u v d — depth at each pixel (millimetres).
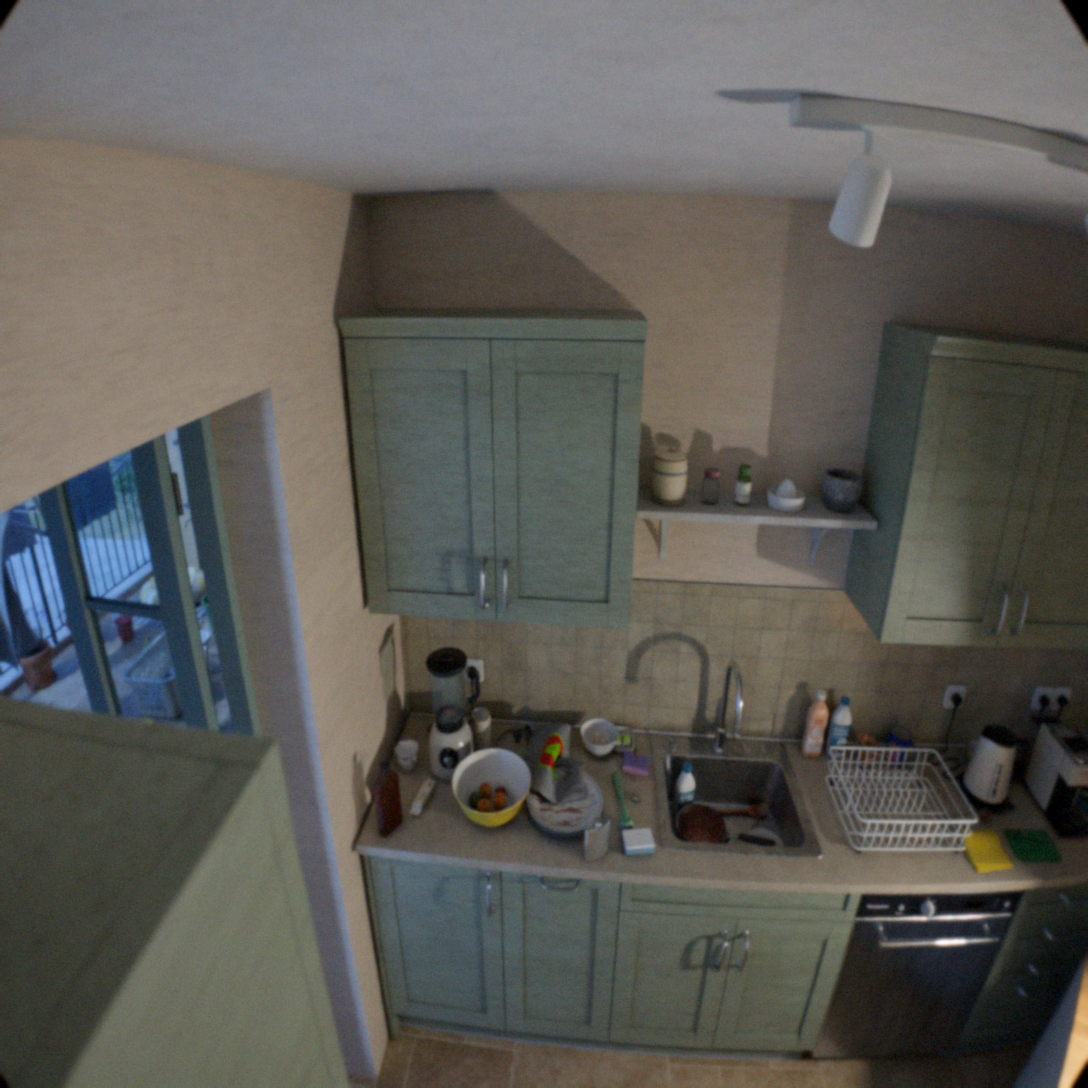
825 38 477
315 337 1553
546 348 1634
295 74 592
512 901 1945
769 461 1995
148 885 201
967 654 2120
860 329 1834
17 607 2848
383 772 1865
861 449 1949
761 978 1964
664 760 2234
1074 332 1743
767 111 748
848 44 483
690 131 902
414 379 1706
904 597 1745
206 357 1101
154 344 954
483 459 1750
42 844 210
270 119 776
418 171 1347
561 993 2077
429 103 747
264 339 1305
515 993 2090
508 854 1868
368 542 1871
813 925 1858
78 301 784
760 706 2273
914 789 2030
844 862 1813
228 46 490
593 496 1758
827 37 474
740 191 1648
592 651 2274
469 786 2041
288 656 1566
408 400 1727
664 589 2165
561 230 1842
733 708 2288
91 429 827
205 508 1418
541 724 2395
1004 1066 2016
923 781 2090
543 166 1297
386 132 914
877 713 2233
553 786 2062
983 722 2200
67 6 337
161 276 959
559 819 1958
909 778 2075
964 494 1638
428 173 1384
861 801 2027
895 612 1763
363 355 1691
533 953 2025
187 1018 200
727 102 719
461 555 1861
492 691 2376
